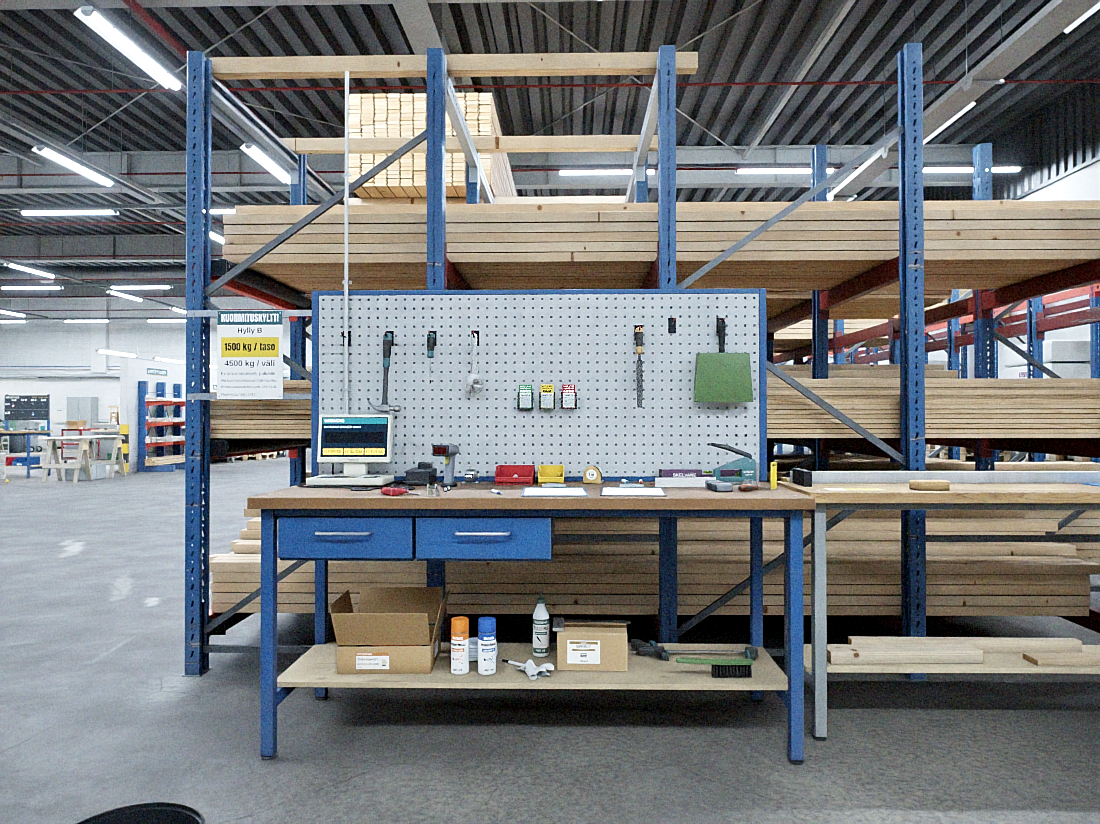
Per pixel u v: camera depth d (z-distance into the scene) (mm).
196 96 3653
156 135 12858
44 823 2308
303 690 3434
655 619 3840
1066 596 3731
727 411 3335
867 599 3751
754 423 3332
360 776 2612
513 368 3358
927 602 3745
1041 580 3741
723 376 3263
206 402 3709
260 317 3627
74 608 4902
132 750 2815
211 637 4259
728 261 3880
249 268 4046
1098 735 2934
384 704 3267
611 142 4851
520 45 9966
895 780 2577
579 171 12178
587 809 2392
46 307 29557
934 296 5067
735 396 3265
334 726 3035
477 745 2859
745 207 4069
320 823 2310
